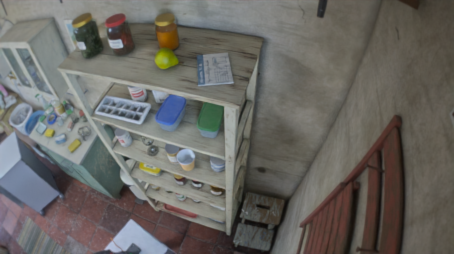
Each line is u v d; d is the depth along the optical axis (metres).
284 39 0.877
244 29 0.903
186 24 0.966
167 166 1.289
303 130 1.242
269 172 1.698
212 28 0.945
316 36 0.814
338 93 0.977
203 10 0.888
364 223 0.476
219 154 0.969
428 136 0.301
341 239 0.513
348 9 0.678
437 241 0.188
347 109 0.912
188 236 2.137
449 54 0.241
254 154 1.575
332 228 0.615
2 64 1.533
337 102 1.017
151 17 0.984
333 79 0.932
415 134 0.352
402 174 0.361
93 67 0.836
